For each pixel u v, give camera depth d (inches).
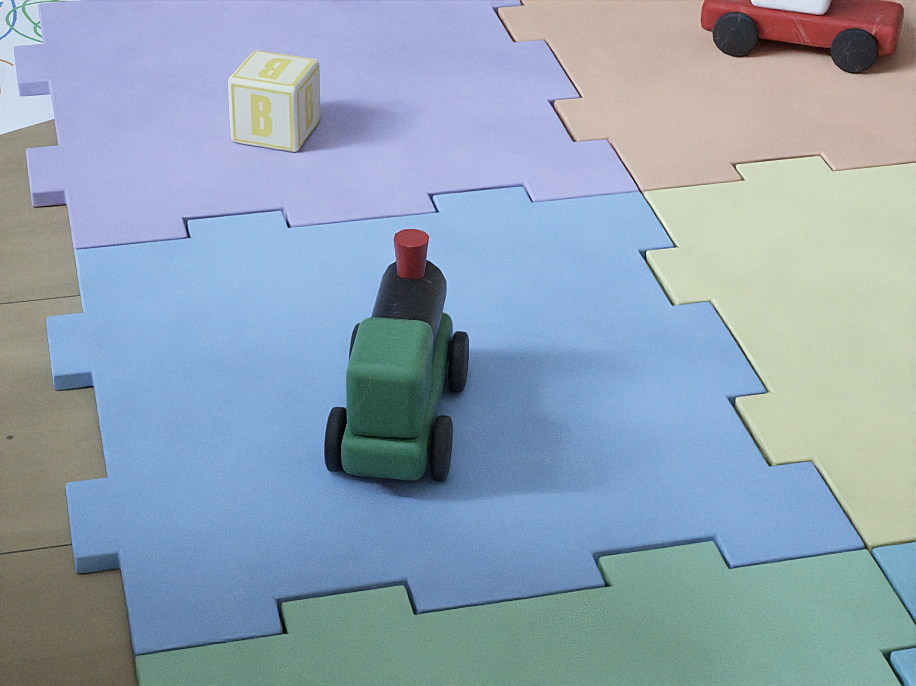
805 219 39.80
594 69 45.35
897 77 45.30
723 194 40.59
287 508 31.72
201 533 31.15
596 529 31.43
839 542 31.29
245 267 37.84
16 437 33.80
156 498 31.87
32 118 43.56
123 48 45.73
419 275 33.39
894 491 32.41
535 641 29.22
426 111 43.41
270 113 41.24
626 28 47.25
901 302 37.26
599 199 40.31
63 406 34.58
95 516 31.46
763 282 37.76
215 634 29.21
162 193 40.14
